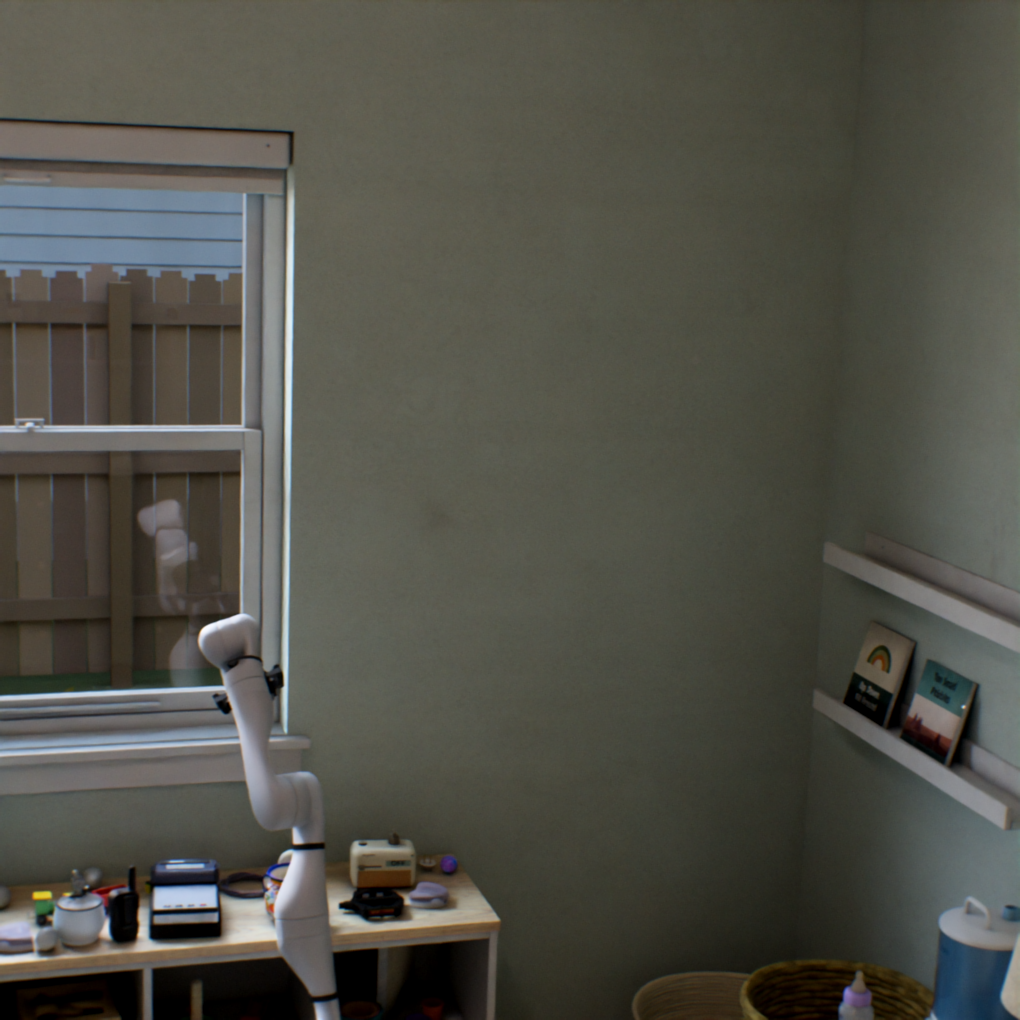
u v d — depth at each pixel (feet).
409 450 12.156
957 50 11.324
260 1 11.304
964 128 11.265
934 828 11.800
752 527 13.008
